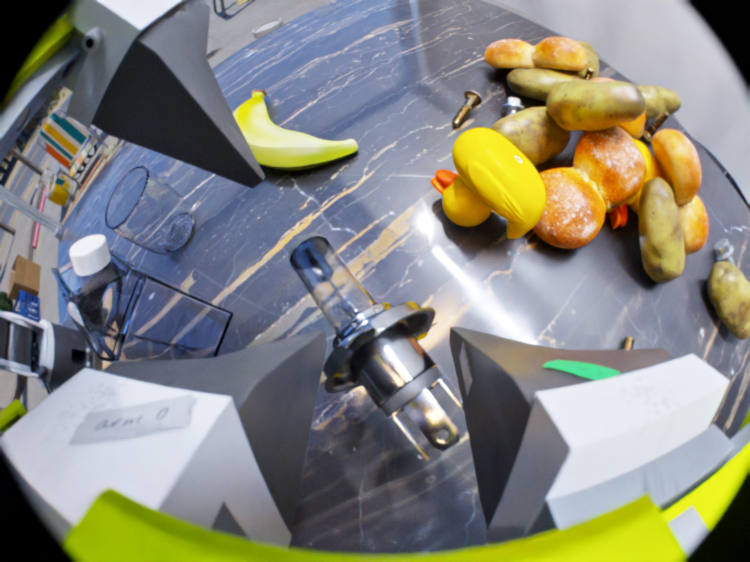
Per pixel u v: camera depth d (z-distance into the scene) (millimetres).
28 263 1653
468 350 73
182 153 74
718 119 195
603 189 205
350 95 359
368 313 90
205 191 349
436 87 341
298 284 284
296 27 472
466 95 314
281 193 322
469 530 191
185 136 69
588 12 285
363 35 414
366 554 195
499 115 312
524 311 243
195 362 54
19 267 1494
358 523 207
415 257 274
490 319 246
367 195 302
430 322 102
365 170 313
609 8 243
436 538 193
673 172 163
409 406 79
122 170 428
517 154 204
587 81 177
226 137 72
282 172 332
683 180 158
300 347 72
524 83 282
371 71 371
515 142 241
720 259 197
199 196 348
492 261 261
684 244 193
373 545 198
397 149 315
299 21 483
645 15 191
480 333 82
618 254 241
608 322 225
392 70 365
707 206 229
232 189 339
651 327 213
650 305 219
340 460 229
